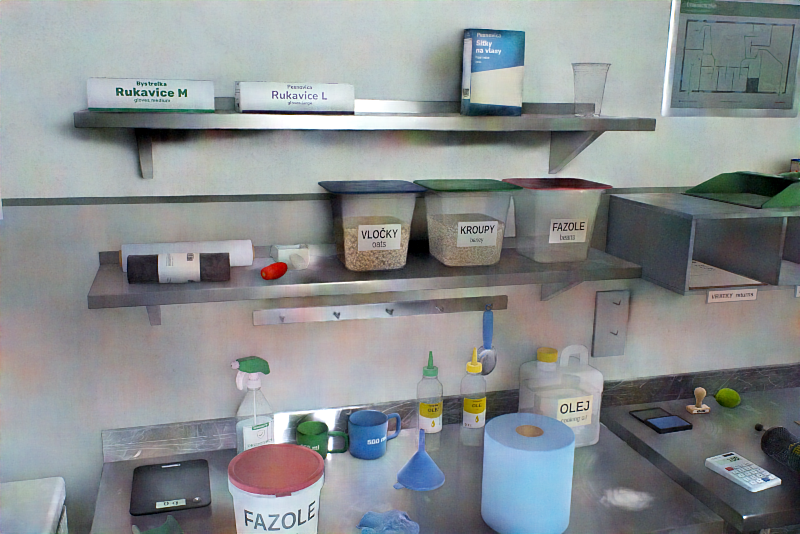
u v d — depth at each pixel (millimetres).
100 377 1856
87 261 1789
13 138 1689
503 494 1569
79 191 1751
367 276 1722
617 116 1924
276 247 1777
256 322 1918
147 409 1906
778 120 2250
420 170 1971
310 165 1888
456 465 1880
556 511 1570
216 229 1857
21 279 1757
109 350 1848
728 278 1962
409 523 1587
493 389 2176
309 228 1922
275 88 1565
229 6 1755
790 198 1955
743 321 2376
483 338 2073
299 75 1833
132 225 1800
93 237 1781
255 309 1928
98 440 1888
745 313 2372
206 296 1590
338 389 2040
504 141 2020
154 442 1885
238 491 1468
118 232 1794
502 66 1700
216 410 1957
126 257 1696
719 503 1754
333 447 1962
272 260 1865
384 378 2071
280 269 1669
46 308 1786
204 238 1853
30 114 1688
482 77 1692
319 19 1818
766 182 2135
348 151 1907
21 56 1659
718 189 2191
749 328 2389
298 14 1802
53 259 1767
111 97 1489
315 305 1971
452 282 1742
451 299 2059
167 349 1887
